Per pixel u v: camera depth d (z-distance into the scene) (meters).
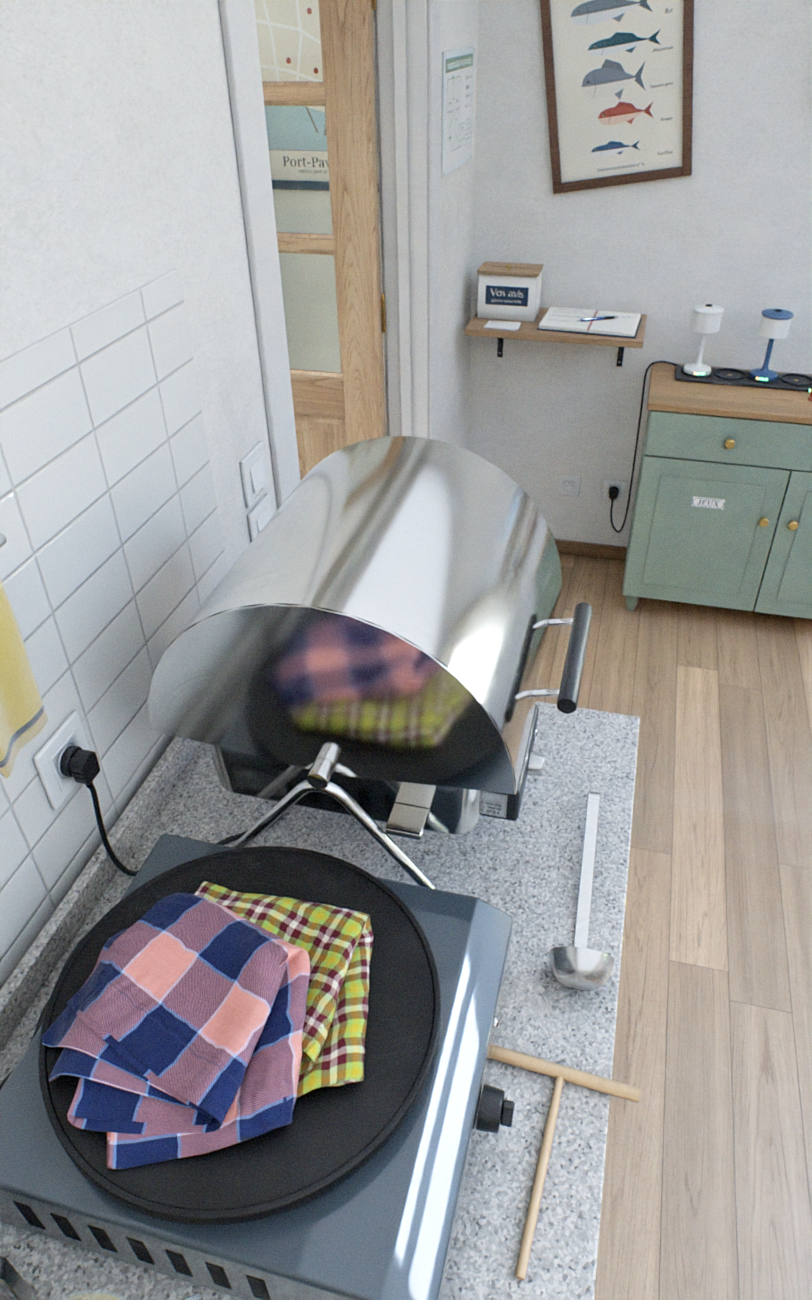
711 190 2.598
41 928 0.999
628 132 2.554
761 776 2.460
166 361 1.092
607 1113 0.851
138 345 1.025
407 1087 0.727
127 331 0.999
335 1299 0.644
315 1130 0.699
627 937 2.042
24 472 0.860
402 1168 0.701
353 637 0.806
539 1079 0.879
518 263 2.804
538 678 0.994
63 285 0.887
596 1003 0.946
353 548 0.882
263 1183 0.667
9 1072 0.889
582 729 1.305
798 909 2.097
